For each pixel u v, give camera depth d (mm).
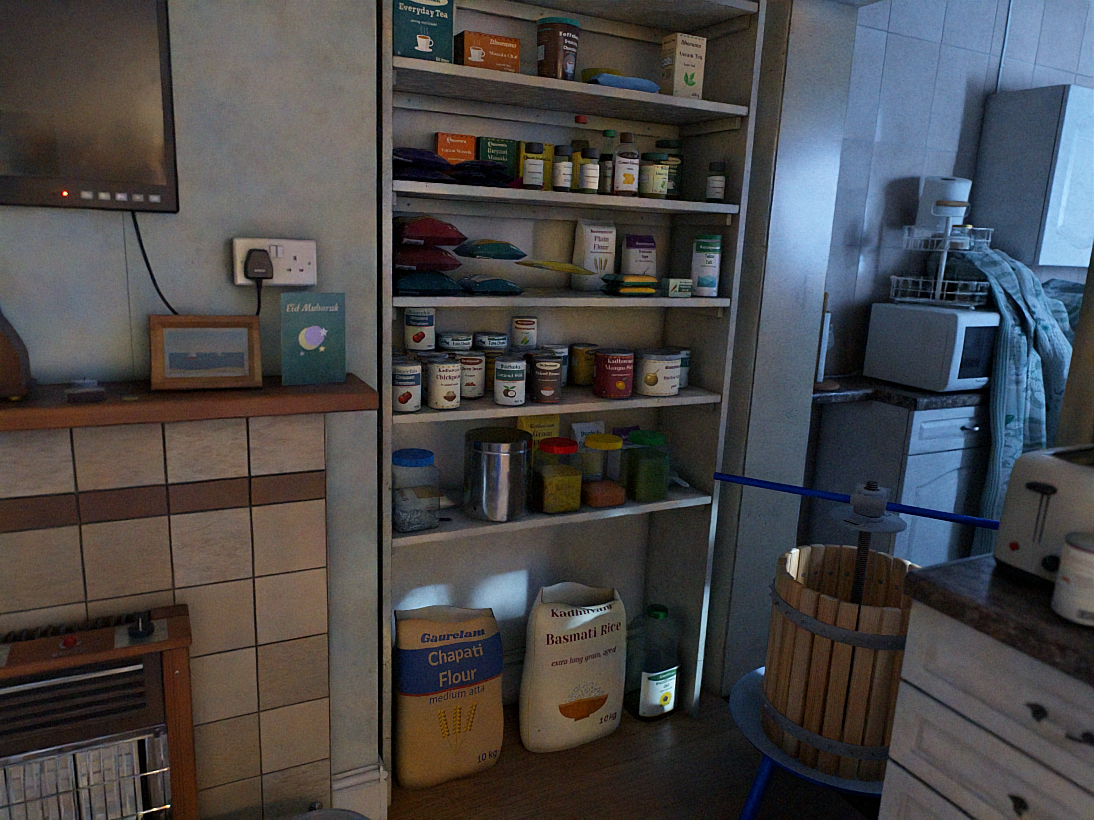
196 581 1546
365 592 1745
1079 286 2911
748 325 2249
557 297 1867
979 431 2586
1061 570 1090
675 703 2375
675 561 2394
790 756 1887
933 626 1207
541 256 2145
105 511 1446
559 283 2187
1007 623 1081
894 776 1290
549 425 2173
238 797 1682
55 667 1331
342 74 1496
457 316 2074
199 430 1489
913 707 1249
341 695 1773
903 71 2585
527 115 2019
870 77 2528
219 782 1656
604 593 2229
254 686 1645
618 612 2201
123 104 1272
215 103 1412
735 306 2105
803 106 2135
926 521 2560
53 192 1255
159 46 1278
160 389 1361
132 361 1441
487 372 2041
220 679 1610
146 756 1412
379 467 1779
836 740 1807
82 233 1364
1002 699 1115
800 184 2188
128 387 1386
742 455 2315
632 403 2028
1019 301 2507
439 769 2018
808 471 2786
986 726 1139
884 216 2686
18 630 1424
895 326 2593
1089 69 3001
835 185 2245
